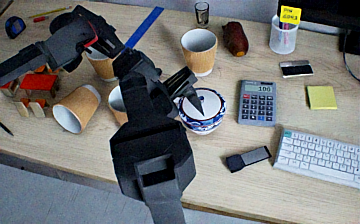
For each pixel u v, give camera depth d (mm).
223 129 1062
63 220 896
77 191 940
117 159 493
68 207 916
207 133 1057
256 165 989
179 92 823
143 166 483
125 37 1313
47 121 1126
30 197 938
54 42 764
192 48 1186
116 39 917
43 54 747
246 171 981
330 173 934
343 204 902
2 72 713
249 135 1044
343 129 1029
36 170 1206
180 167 493
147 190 474
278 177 963
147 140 524
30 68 745
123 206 909
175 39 1287
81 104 1046
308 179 952
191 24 1326
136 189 496
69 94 1067
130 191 496
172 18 1352
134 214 895
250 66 1190
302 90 1120
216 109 995
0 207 925
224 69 1191
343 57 1088
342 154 956
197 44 1181
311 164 953
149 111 595
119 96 1056
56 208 916
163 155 485
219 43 1260
